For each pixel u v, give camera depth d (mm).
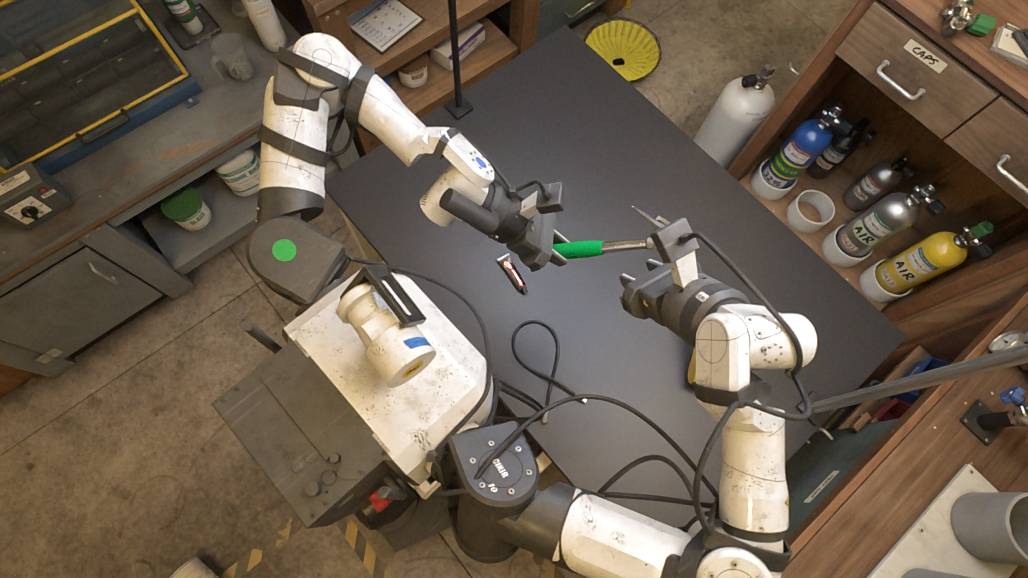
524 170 1469
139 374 2051
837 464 1293
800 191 1937
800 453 1532
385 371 587
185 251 2069
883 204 1596
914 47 1198
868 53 1282
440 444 669
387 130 821
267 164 750
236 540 1877
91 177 1620
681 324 677
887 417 1580
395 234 1395
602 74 1582
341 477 643
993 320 1292
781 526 586
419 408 675
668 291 708
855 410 1592
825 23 2729
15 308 1666
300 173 752
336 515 705
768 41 2679
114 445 1966
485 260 1379
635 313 775
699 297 660
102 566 1838
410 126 823
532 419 690
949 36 1133
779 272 1395
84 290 1793
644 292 751
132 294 1954
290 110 755
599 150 1497
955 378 888
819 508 1133
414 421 670
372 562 1869
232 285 2178
